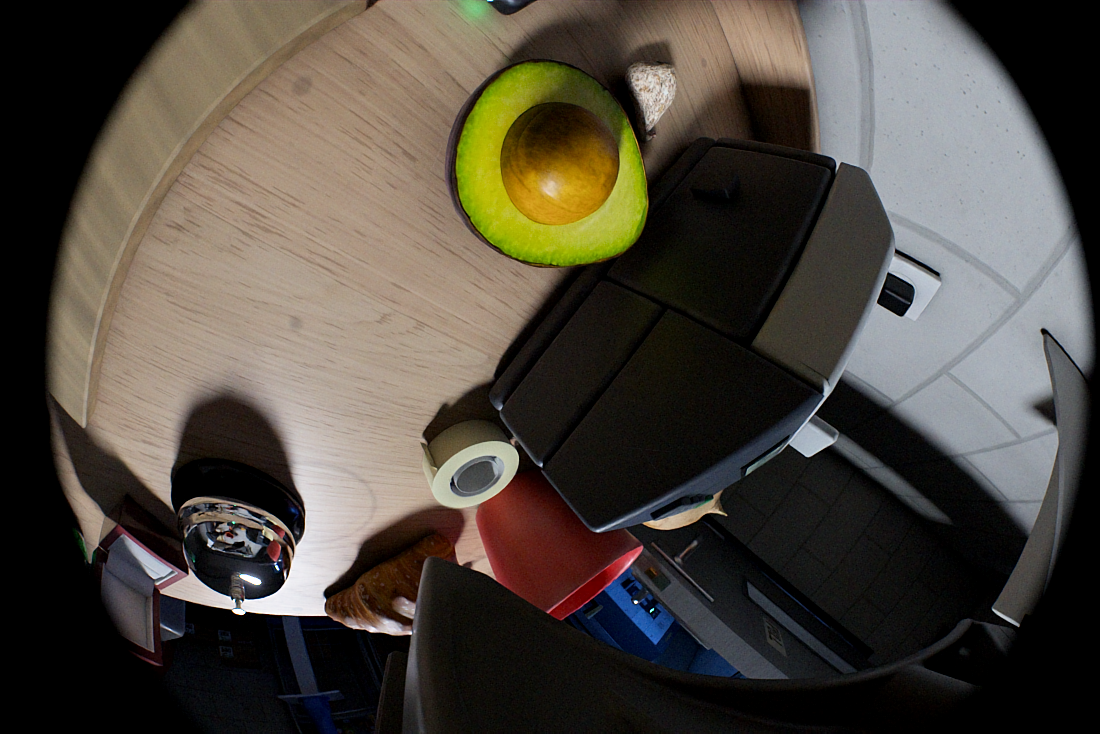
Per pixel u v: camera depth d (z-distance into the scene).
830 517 0.835
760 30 0.093
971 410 0.168
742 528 1.040
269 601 0.109
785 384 0.080
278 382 0.085
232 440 0.076
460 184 0.071
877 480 0.711
